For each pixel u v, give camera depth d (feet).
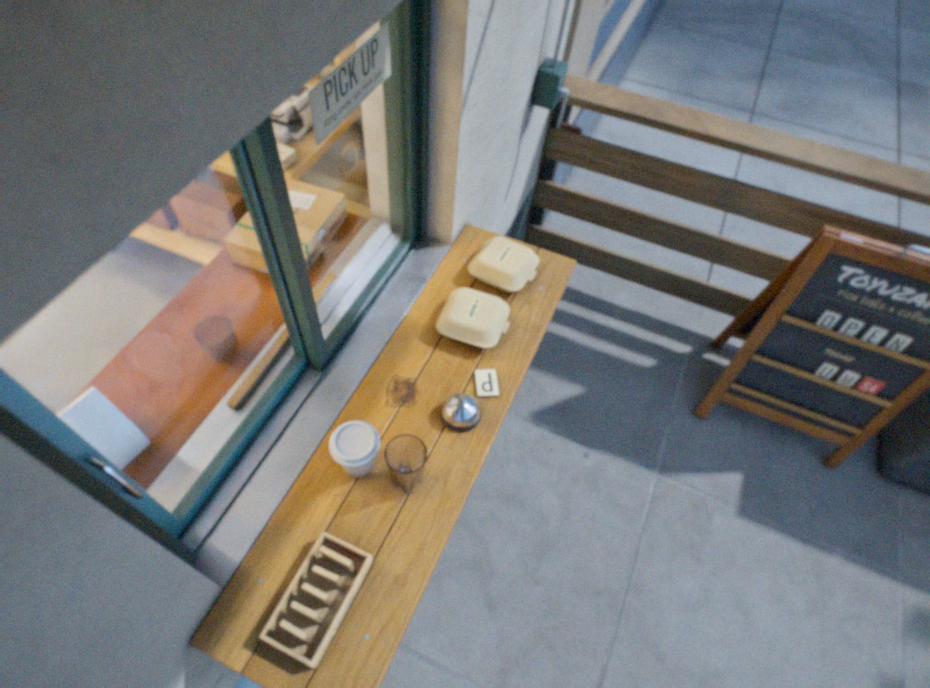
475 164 4.832
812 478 7.277
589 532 6.769
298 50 2.114
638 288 9.066
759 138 6.284
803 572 6.589
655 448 7.443
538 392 7.874
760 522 6.917
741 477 7.250
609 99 6.623
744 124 6.431
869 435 6.835
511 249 4.752
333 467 3.840
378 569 3.469
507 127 5.340
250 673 3.127
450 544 6.628
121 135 1.561
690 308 8.864
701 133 6.322
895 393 6.401
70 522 1.963
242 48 1.851
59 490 1.858
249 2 1.803
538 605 6.278
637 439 7.509
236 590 3.370
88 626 2.291
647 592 6.399
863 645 6.162
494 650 6.004
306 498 3.709
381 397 4.169
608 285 9.080
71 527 1.977
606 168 7.306
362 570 3.324
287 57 2.072
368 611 3.330
